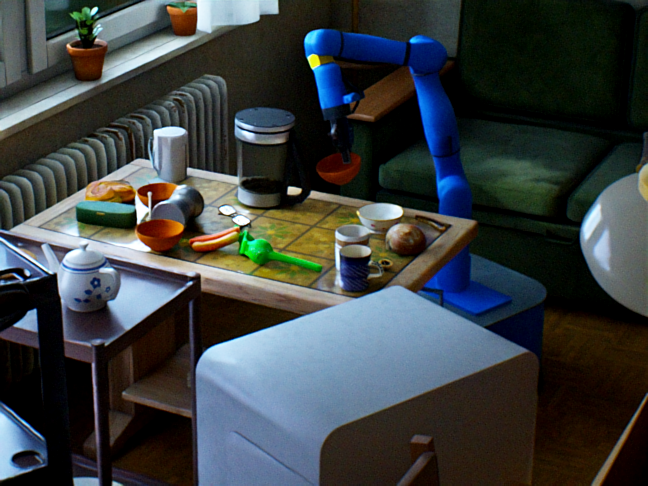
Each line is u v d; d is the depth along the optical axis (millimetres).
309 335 2865
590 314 4856
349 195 5105
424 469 2416
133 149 4560
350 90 6017
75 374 4568
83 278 3327
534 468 3976
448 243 3805
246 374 2729
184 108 4797
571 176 4849
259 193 4045
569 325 4787
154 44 4915
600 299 4743
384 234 3875
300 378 2703
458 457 2732
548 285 4826
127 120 4605
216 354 2806
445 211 4272
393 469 2639
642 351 4592
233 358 2783
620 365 4512
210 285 3660
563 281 4794
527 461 2854
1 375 4162
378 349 2801
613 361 4539
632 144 5102
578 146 5080
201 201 3970
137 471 4029
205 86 4924
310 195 4144
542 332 4351
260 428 2667
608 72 5215
